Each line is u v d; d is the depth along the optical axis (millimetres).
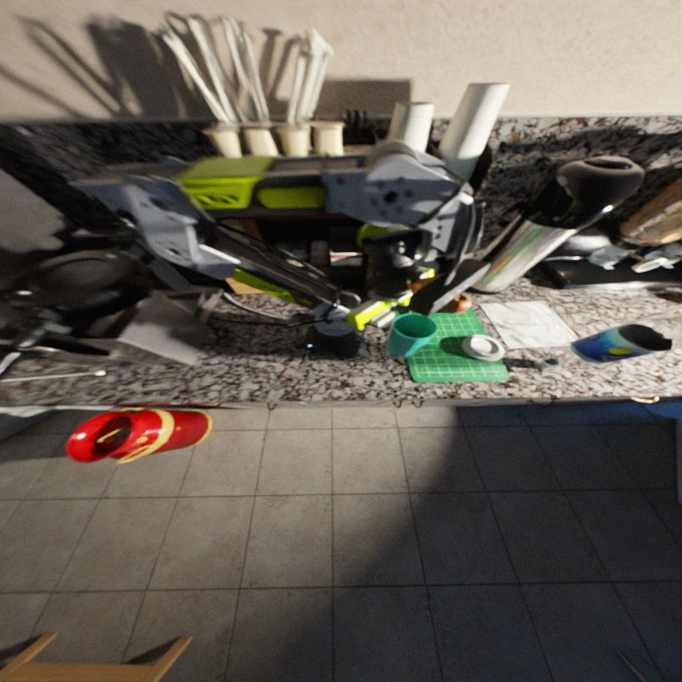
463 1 266
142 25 279
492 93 288
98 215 521
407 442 1133
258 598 814
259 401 412
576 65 317
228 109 319
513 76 326
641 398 737
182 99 344
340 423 1193
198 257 239
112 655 740
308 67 284
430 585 832
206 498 998
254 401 412
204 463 1082
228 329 519
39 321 314
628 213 538
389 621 779
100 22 276
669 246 622
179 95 339
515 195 489
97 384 436
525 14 275
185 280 564
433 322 334
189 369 455
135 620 786
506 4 269
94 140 381
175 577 848
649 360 460
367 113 363
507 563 864
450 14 275
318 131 281
